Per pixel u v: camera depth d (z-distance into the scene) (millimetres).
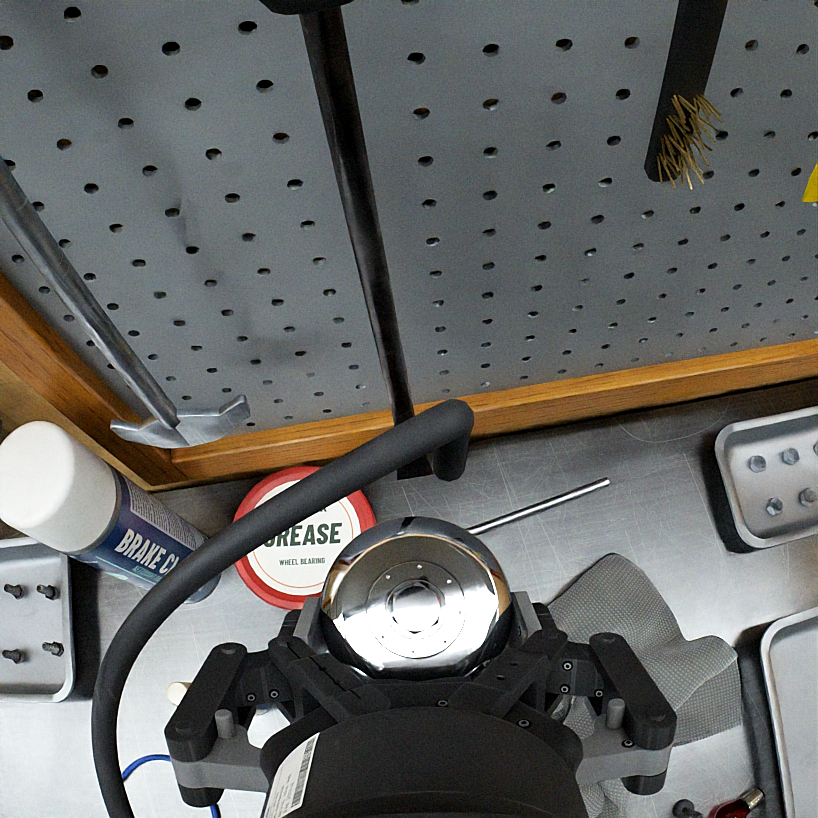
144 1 160
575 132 243
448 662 231
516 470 559
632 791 160
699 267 343
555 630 214
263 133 222
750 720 459
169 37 175
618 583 493
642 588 498
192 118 208
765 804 428
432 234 291
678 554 520
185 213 251
